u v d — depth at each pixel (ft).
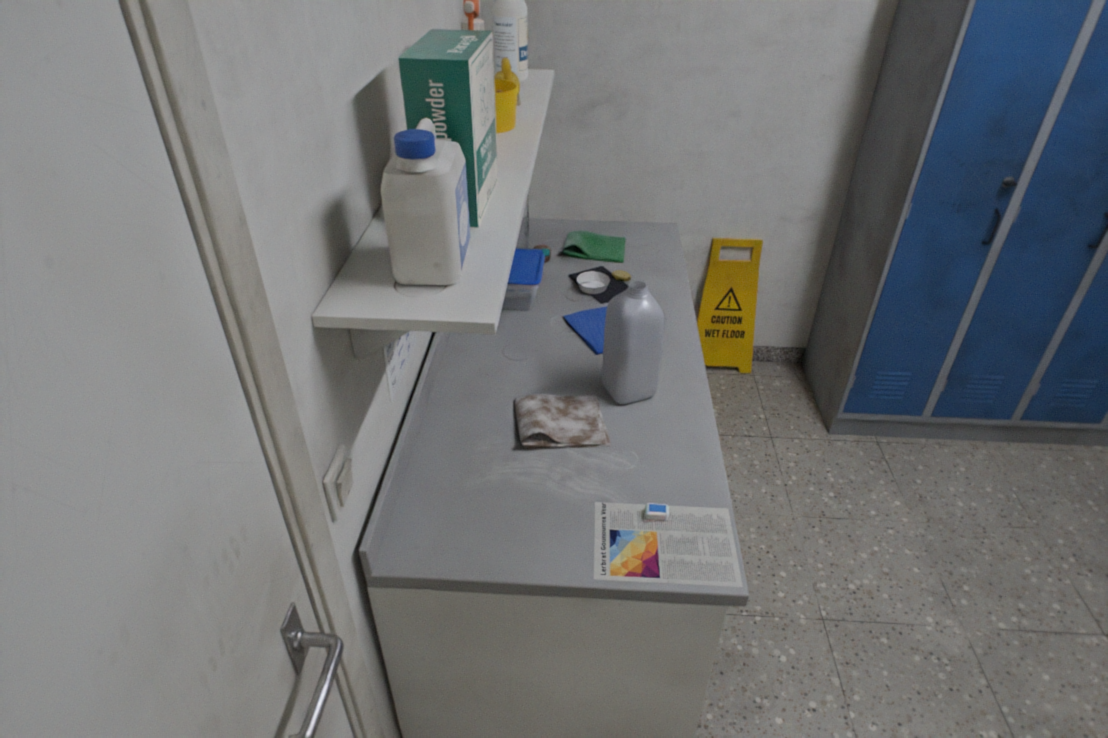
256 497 2.572
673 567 3.806
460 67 3.232
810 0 7.671
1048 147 6.814
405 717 4.612
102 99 1.682
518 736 4.674
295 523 2.897
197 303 2.129
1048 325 7.962
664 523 4.055
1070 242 7.368
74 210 1.606
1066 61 6.362
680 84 8.259
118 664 1.829
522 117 5.231
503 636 4.008
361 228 3.618
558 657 4.101
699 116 8.461
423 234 3.023
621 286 6.227
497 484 4.296
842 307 8.863
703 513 4.119
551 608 3.827
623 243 6.911
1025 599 7.161
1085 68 6.386
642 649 4.005
